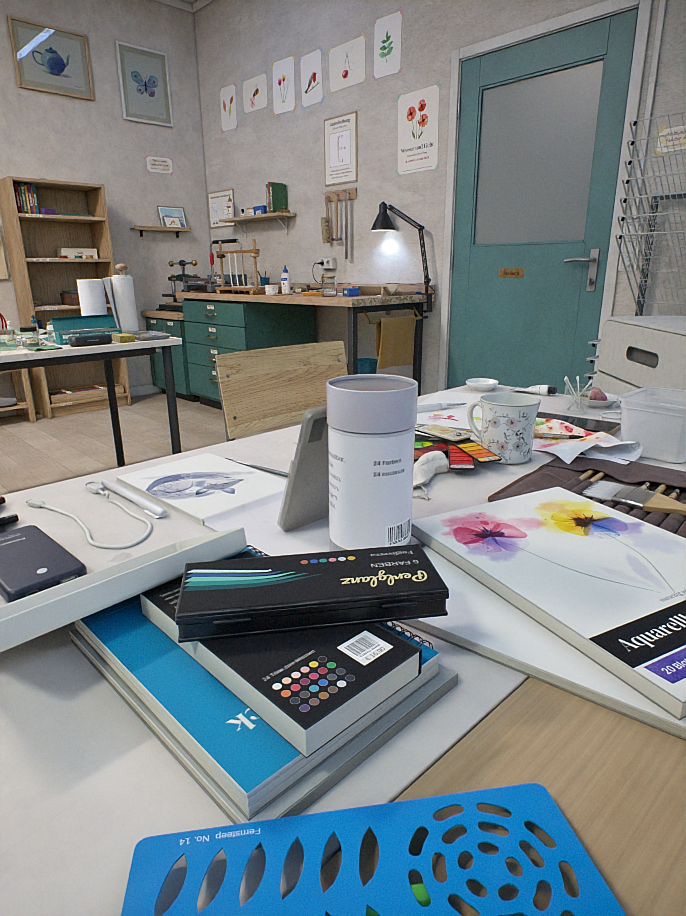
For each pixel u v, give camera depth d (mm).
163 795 317
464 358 3476
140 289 4783
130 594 416
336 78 3702
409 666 358
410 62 3296
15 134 3961
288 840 280
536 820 290
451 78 3122
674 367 1297
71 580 502
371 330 3966
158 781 326
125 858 283
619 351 1567
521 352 3198
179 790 320
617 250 2711
